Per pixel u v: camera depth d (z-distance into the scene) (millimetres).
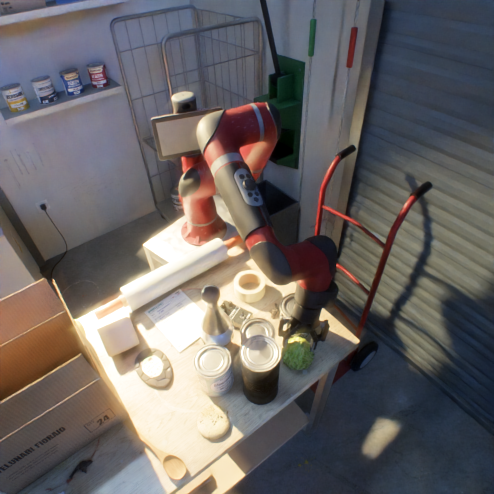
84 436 852
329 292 859
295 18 1625
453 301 1526
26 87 1976
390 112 1400
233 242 1336
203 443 877
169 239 1553
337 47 1513
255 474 1568
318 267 798
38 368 957
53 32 1907
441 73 1165
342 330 1099
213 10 2098
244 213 789
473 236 1323
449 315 1577
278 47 1803
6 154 2104
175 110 1173
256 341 864
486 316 1415
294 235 2408
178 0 2211
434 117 1255
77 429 818
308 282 839
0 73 1862
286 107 1794
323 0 1458
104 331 1037
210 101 2536
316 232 1602
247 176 822
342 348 1054
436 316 1646
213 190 1280
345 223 1904
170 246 1520
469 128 1170
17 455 732
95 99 2046
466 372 1627
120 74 2258
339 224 1911
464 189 1275
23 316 842
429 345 1761
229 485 1373
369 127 1516
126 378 1016
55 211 2505
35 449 760
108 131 2423
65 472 836
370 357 1852
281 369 1016
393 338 1974
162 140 1219
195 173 1253
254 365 817
